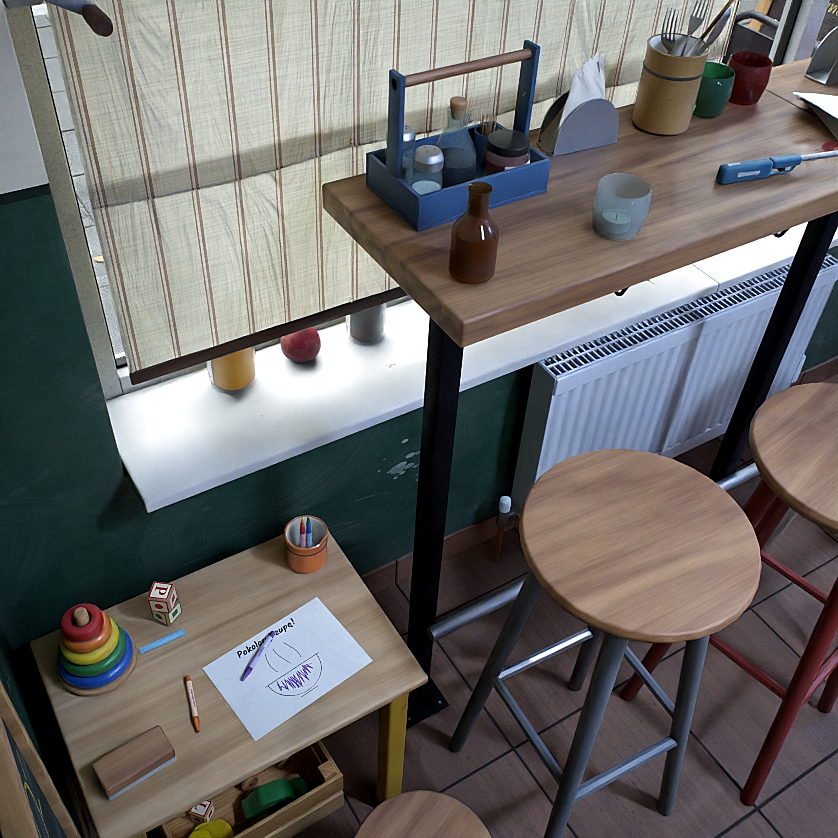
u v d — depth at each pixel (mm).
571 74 1471
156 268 1286
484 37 1337
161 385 1556
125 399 1527
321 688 1363
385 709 1454
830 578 2132
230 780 1258
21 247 1111
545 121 1363
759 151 1400
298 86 1226
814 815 1726
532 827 1686
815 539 2215
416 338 1679
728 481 1952
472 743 1800
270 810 1648
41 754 1318
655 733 1831
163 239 1264
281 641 1418
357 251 1467
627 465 1339
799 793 1755
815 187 1327
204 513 1587
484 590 2064
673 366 1936
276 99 1221
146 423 1489
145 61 1096
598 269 1150
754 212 1268
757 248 1951
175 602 1422
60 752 1674
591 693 1286
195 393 1545
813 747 1825
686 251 1211
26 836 649
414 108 1347
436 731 1814
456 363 1232
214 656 1395
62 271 1160
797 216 1306
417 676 1386
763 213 1268
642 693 1894
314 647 1413
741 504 2287
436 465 1356
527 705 1864
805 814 1726
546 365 1769
